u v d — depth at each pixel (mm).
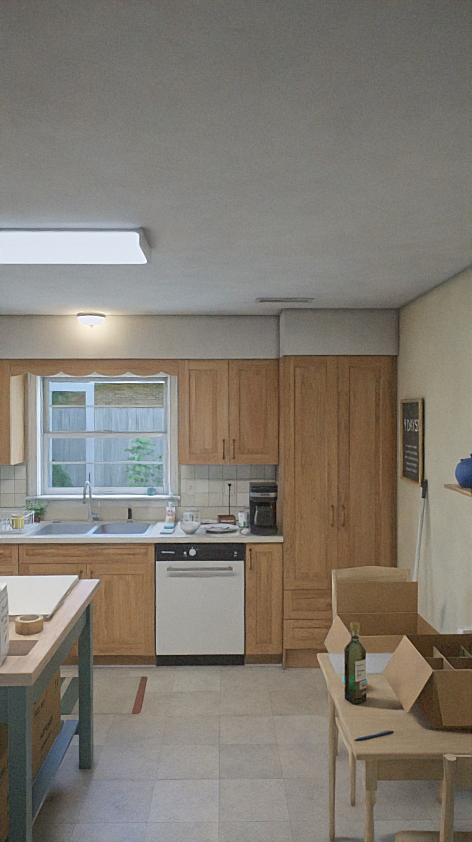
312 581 4137
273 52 1166
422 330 3627
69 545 4133
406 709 1962
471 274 2911
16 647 2198
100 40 1128
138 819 2640
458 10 1044
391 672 2187
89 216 2151
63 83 1276
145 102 1355
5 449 4398
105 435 4800
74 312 4253
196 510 4518
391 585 3040
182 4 1028
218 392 4414
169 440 4721
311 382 4121
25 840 2027
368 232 2348
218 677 4044
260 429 4421
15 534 4192
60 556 4138
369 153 1626
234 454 4378
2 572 4137
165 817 2653
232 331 4381
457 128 1482
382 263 2844
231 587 4141
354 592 3033
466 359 2972
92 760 3047
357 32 1105
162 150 1605
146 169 1732
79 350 4369
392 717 2017
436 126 1471
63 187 1871
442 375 3298
